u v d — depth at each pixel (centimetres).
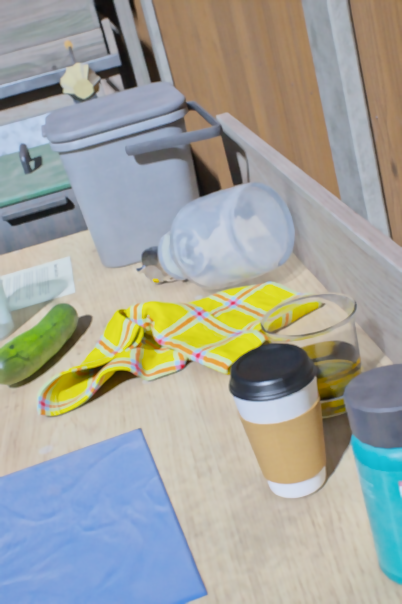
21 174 187.5
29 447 91.3
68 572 71.5
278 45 139.8
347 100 104.8
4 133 275.7
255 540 69.4
